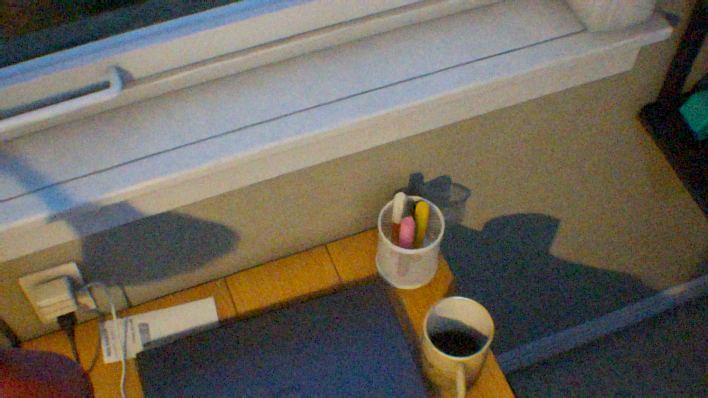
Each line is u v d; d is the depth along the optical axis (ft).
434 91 3.311
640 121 4.056
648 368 6.418
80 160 3.108
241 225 3.698
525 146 4.054
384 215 3.835
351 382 3.611
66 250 3.379
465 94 3.353
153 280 3.775
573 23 3.521
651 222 5.319
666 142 3.954
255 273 3.962
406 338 3.813
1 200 3.015
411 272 3.820
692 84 4.182
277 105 3.258
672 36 3.785
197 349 3.670
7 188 3.038
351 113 3.246
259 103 3.261
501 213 4.484
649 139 4.459
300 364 3.647
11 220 2.969
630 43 3.494
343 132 3.256
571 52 3.436
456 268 4.790
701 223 5.656
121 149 3.137
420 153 3.775
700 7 3.616
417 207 3.665
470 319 3.660
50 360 2.474
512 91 3.580
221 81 3.313
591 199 4.750
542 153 4.162
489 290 5.192
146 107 3.241
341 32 3.378
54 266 3.424
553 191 4.509
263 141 3.169
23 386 2.335
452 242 4.532
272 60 3.358
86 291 3.618
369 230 4.096
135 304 3.872
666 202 5.169
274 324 3.740
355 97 3.286
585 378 6.369
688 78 4.123
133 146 3.145
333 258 4.013
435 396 3.675
